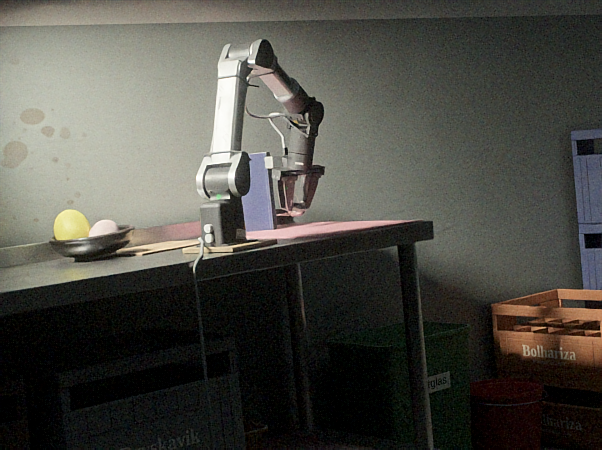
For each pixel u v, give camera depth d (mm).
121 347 2664
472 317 3545
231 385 2489
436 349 3067
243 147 3036
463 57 3529
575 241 3839
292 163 2790
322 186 3195
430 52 3446
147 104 2864
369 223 2775
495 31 3615
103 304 2787
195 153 2947
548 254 3757
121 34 2821
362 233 2583
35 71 2685
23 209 2665
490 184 3597
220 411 2474
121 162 2819
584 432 3337
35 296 2110
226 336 2487
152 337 2713
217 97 2514
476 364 3554
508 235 3644
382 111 3330
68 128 2735
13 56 2653
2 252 2596
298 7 3149
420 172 3418
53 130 2711
